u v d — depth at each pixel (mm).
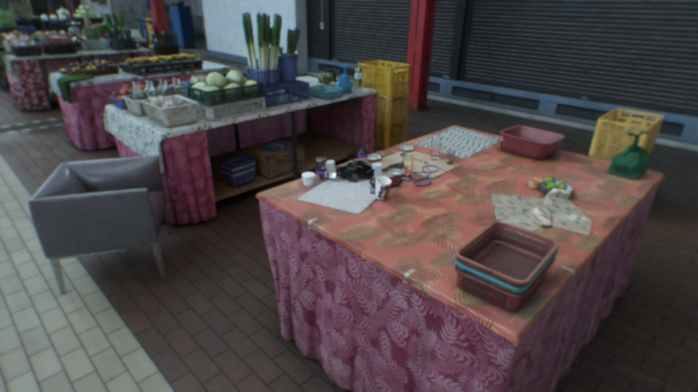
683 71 5787
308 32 10708
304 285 2248
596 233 2009
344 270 1983
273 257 2457
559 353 2039
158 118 3518
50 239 2771
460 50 7918
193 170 3649
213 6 12842
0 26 10125
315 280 2200
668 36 5792
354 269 1928
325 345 2272
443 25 8096
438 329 1658
